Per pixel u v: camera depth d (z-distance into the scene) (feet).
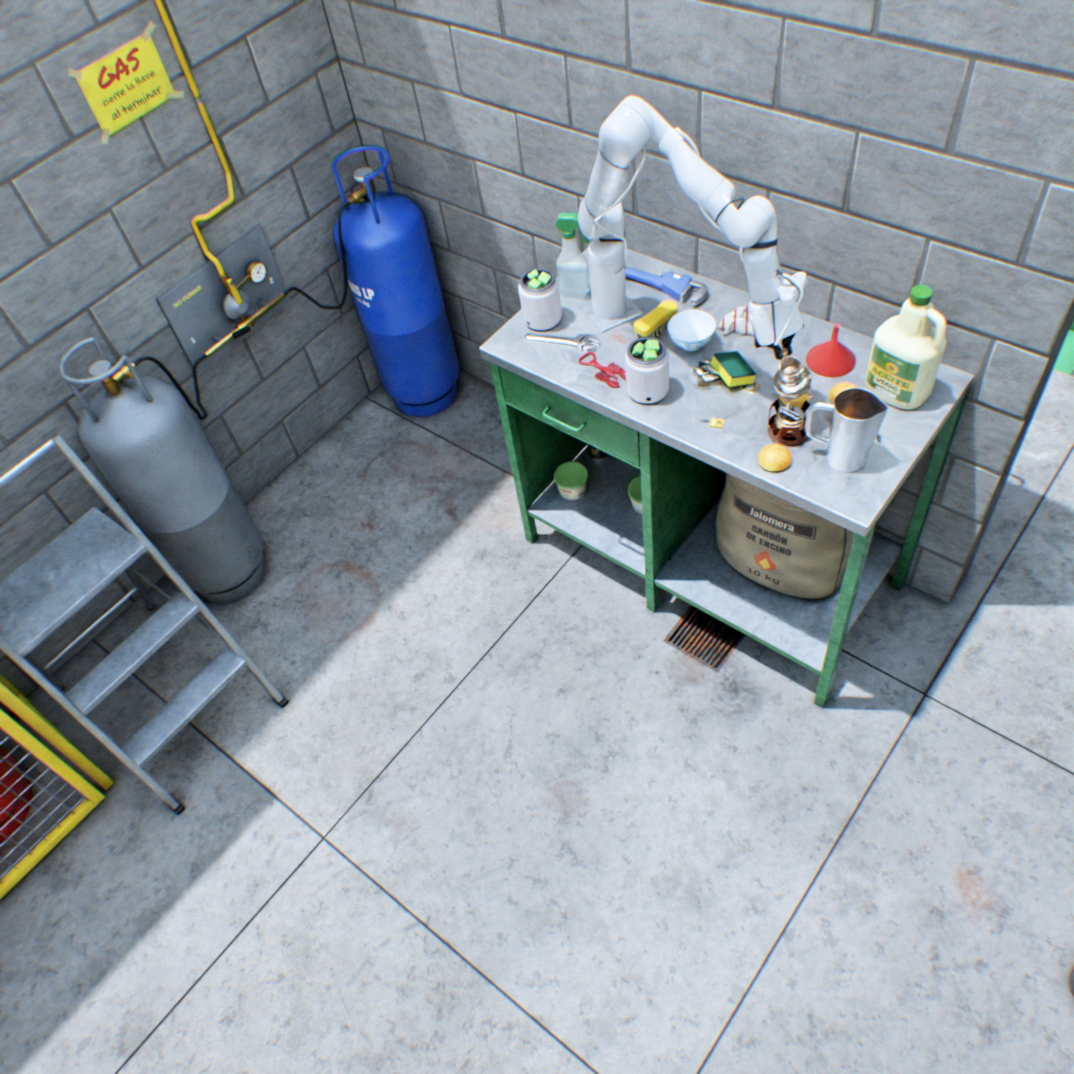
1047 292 6.611
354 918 8.413
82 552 8.430
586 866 8.425
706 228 8.200
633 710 9.278
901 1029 7.355
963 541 8.788
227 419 10.771
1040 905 7.757
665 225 8.488
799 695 9.148
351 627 10.300
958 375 7.482
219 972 8.282
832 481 7.009
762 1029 7.478
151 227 8.987
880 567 9.206
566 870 8.427
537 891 8.349
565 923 8.155
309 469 11.818
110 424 8.640
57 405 9.044
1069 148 5.883
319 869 8.722
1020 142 6.047
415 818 8.899
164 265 9.274
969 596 9.559
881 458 7.080
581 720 9.285
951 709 8.883
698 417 7.567
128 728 9.893
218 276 9.769
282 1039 7.890
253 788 9.298
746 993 7.662
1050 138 5.915
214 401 10.507
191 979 8.277
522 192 9.396
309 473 11.776
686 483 9.119
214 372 10.331
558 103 8.304
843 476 7.024
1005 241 6.555
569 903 8.252
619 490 10.208
